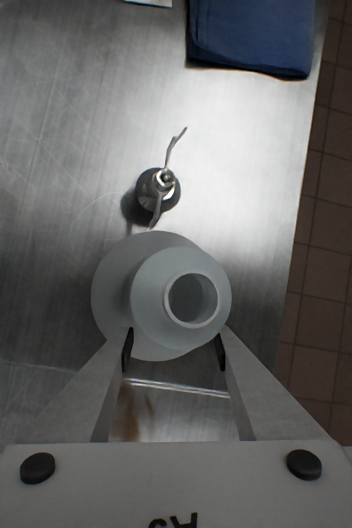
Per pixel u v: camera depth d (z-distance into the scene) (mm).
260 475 65
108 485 63
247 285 422
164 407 390
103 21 409
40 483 64
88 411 116
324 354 1428
